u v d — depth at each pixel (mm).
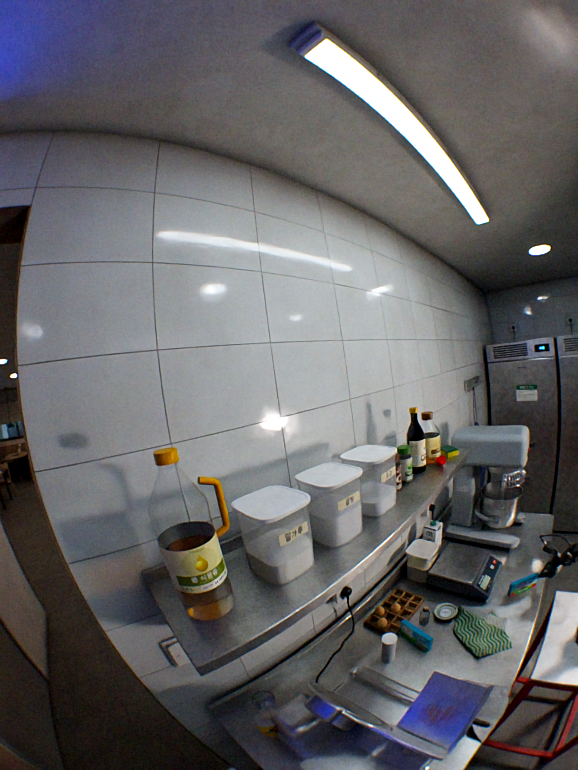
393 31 246
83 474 433
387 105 456
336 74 365
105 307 480
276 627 368
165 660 452
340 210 1010
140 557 481
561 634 432
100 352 474
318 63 333
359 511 630
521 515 1203
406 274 1335
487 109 426
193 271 612
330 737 351
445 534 1328
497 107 405
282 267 792
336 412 903
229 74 367
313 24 242
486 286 2574
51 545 2639
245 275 707
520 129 459
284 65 362
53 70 170
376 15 209
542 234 1192
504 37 162
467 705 303
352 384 965
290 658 676
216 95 426
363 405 1000
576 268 1719
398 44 282
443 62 306
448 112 481
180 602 424
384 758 247
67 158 379
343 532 594
